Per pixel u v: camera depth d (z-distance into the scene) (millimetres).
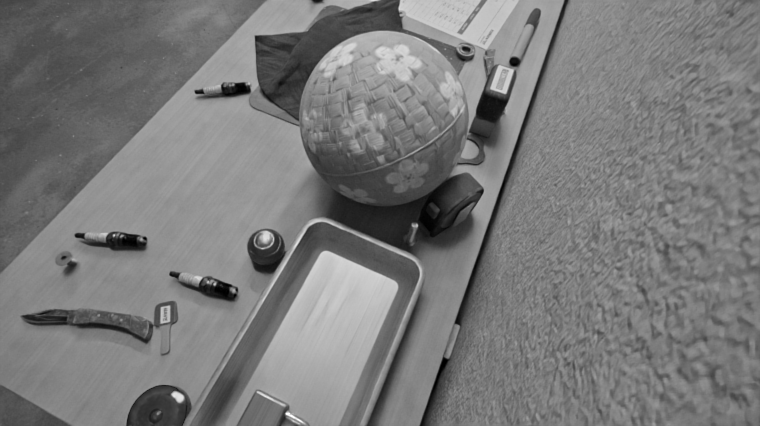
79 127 1541
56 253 408
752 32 130
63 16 1831
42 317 372
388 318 394
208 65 549
